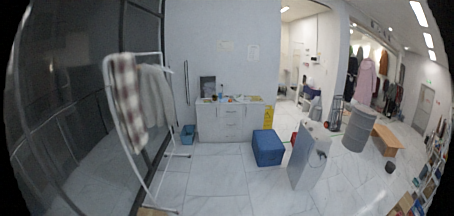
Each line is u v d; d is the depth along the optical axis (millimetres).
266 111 2744
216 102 2254
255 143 2220
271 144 1999
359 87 2224
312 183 1427
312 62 3555
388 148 1496
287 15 3719
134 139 941
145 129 1140
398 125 2540
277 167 1946
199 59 2343
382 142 2006
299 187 1460
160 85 1090
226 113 2304
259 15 2092
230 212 1287
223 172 1888
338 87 2676
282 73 5368
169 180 1672
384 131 1913
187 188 1583
